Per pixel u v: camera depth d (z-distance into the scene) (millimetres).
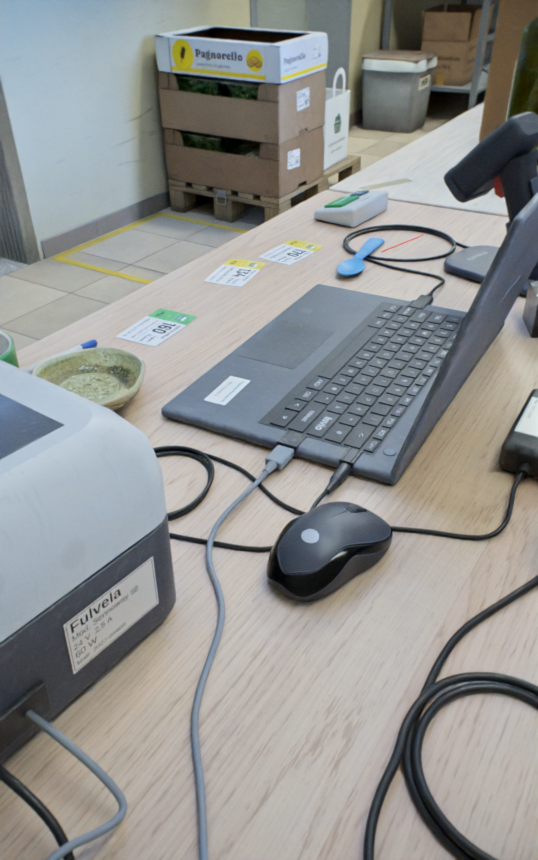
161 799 401
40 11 2821
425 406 558
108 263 3079
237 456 651
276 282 970
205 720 437
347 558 505
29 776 413
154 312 895
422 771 402
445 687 447
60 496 387
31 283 2908
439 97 5733
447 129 1637
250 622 496
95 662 446
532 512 587
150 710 443
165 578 475
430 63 4725
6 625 379
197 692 448
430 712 434
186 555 549
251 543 559
